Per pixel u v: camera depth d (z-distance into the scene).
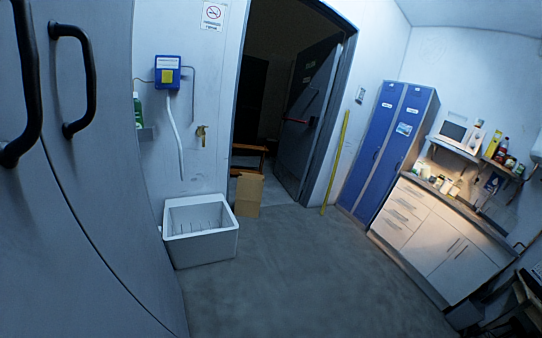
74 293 0.098
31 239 0.060
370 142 1.533
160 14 0.412
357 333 0.838
